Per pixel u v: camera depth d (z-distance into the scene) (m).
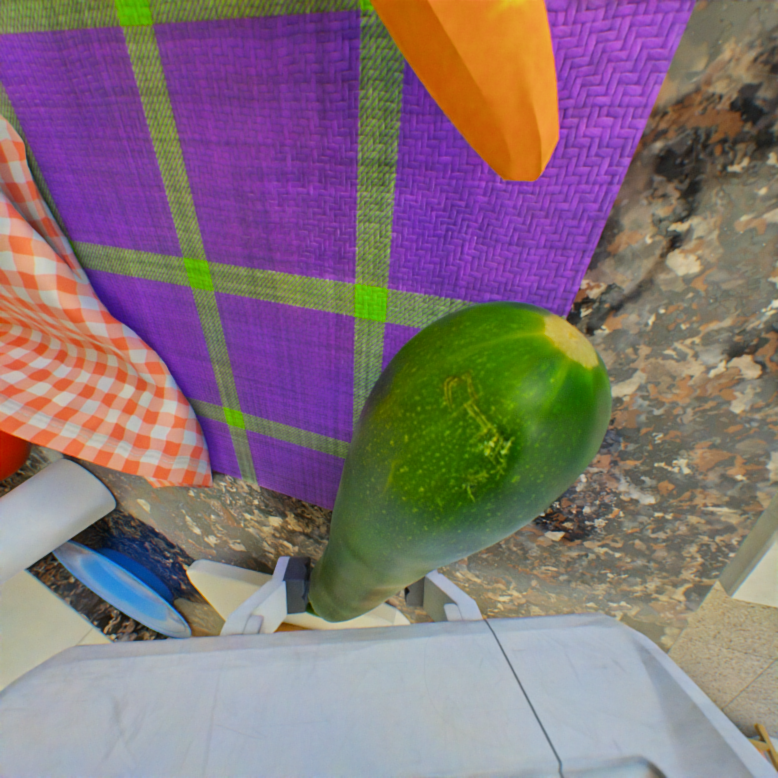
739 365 0.079
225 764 0.070
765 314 0.072
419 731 0.077
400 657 0.094
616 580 0.129
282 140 0.083
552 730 0.078
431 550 0.069
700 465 0.094
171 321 0.132
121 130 0.096
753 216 0.065
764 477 0.090
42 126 0.104
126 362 0.144
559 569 0.137
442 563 0.080
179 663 0.091
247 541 0.225
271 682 0.087
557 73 0.062
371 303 0.099
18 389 0.141
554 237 0.075
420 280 0.090
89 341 0.143
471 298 0.088
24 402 0.138
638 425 0.094
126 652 0.094
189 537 0.256
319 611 0.150
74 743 0.073
